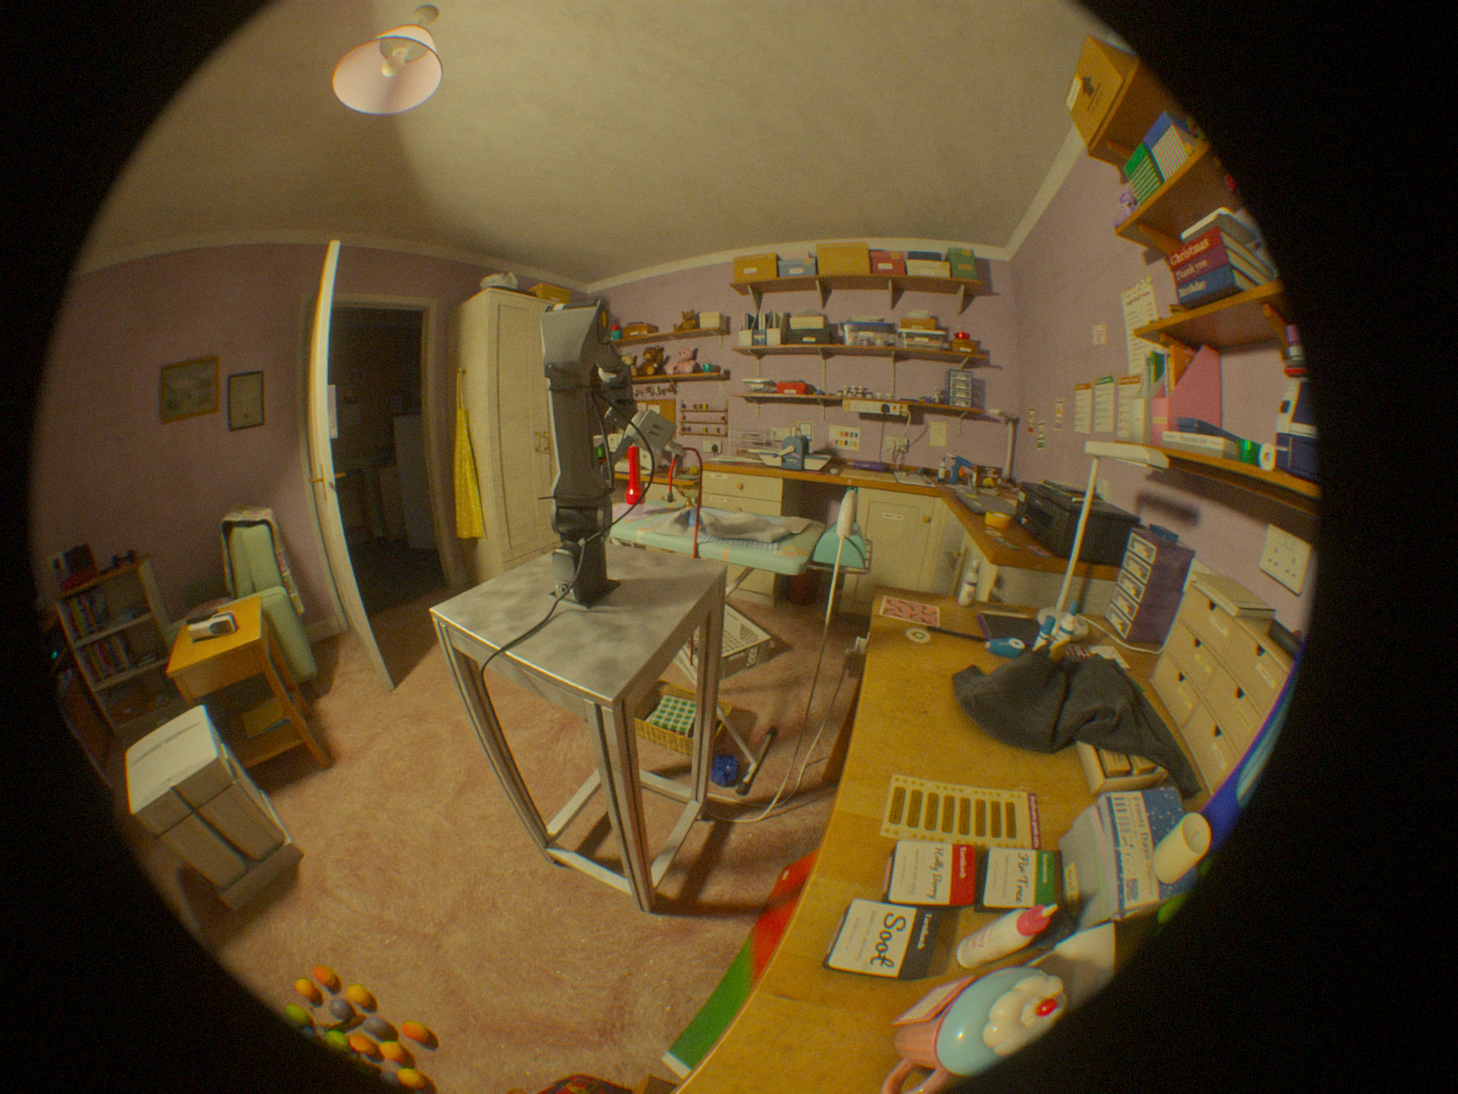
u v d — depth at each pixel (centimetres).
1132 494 54.0
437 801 79.9
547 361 42.7
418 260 169.1
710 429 276.9
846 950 12.6
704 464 216.7
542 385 220.3
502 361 191.7
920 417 197.2
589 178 135.6
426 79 34.6
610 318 50.0
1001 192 85.1
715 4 33.9
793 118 86.2
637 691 38.6
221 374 80.6
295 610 110.2
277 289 96.2
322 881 31.4
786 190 143.3
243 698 66.7
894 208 136.9
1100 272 51.8
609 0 31.5
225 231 49.4
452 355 201.9
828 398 206.1
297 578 135.7
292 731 68.0
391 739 99.6
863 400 195.2
